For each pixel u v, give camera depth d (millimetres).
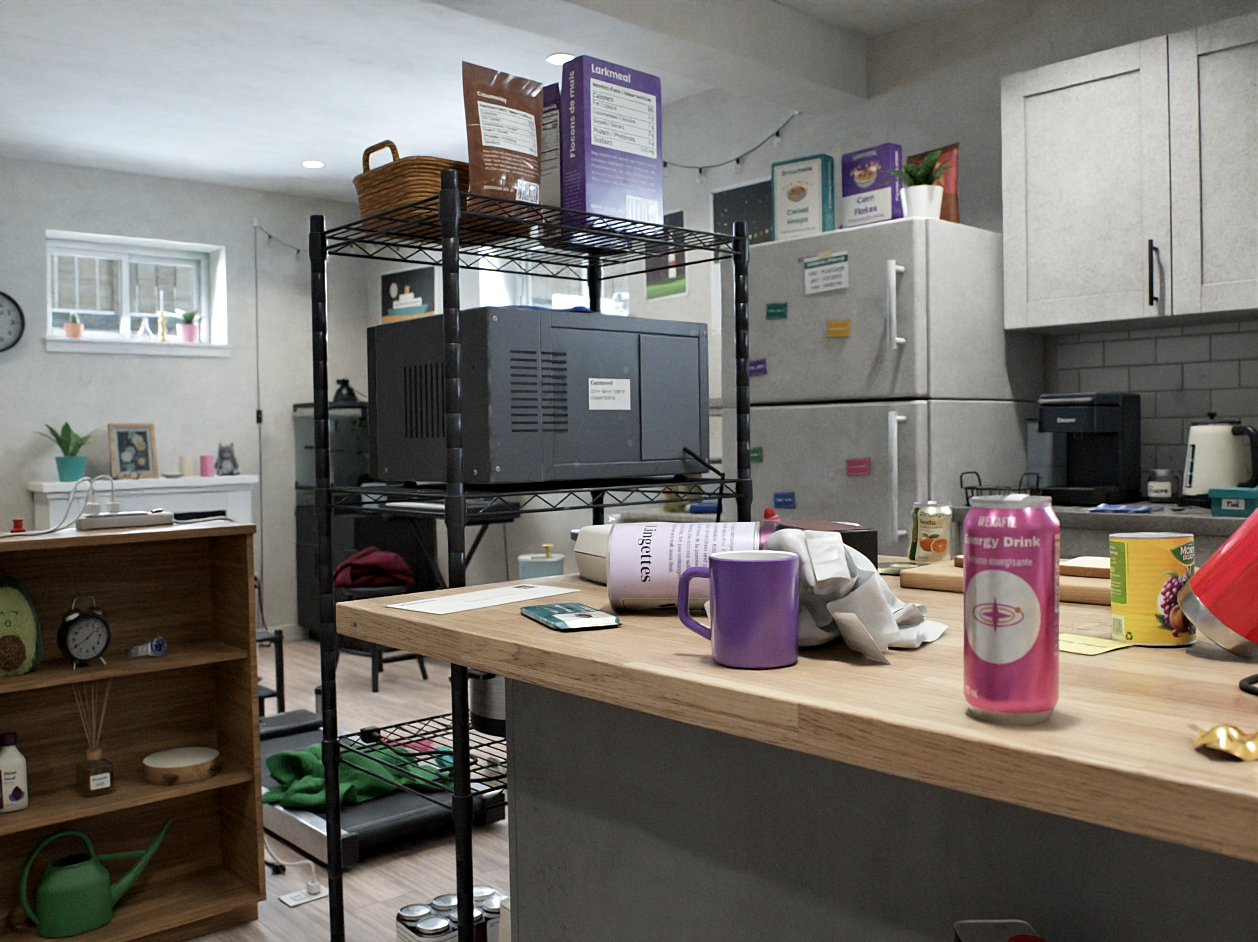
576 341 1752
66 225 5280
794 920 1187
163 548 2539
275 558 6043
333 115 4605
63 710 2393
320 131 4841
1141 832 648
